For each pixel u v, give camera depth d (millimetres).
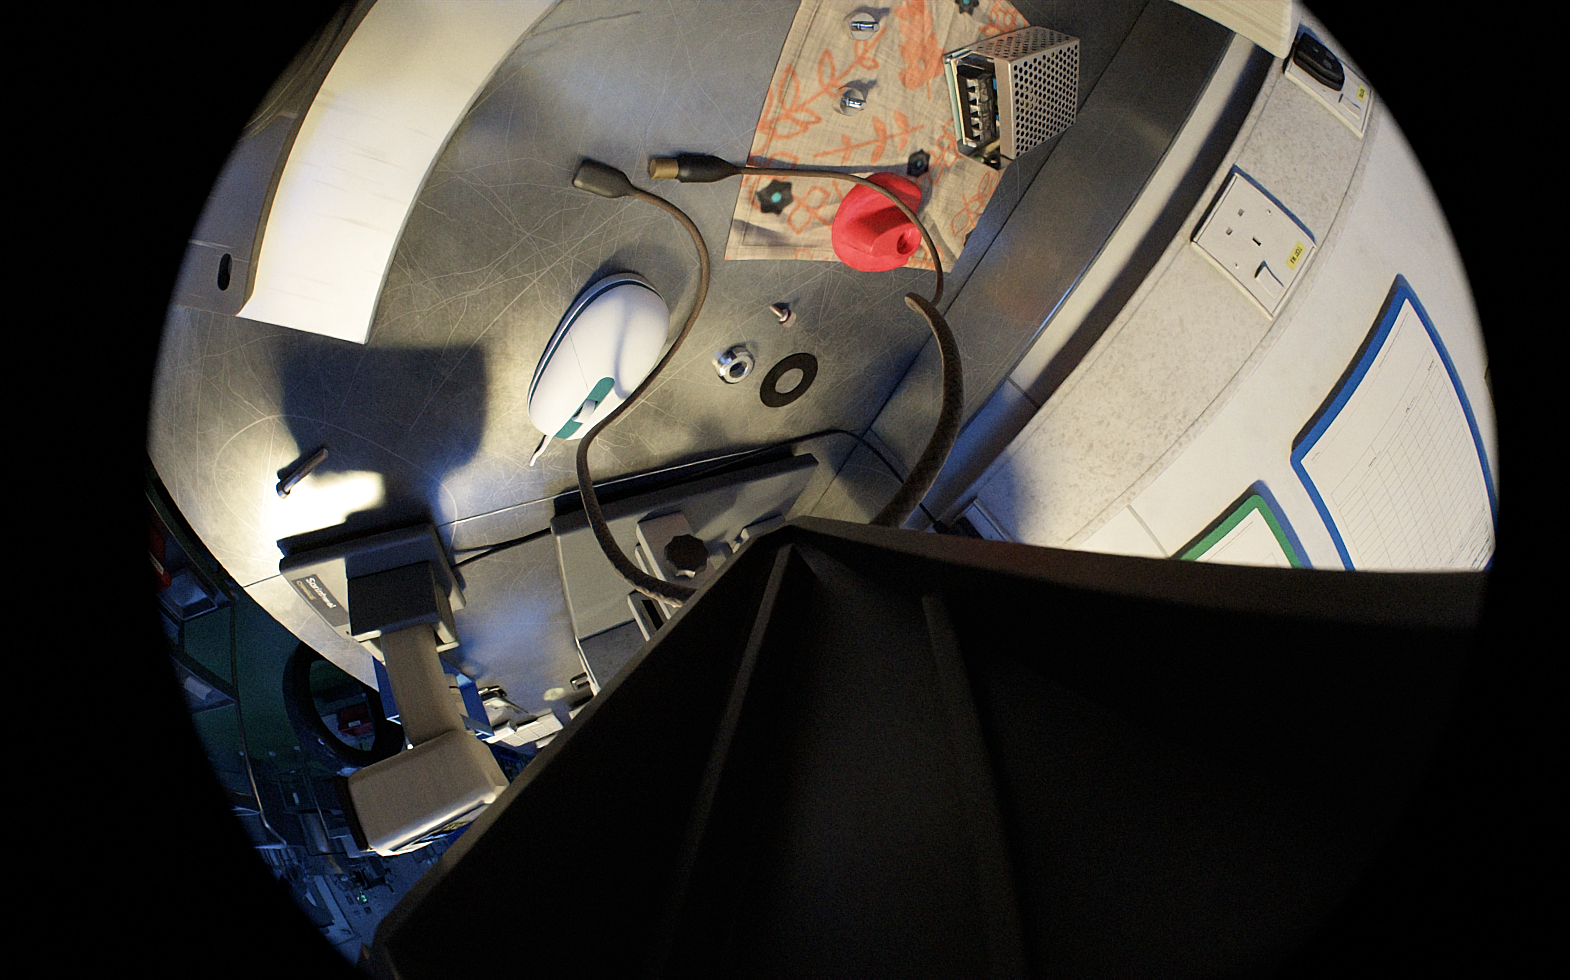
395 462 132
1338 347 119
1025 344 322
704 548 278
